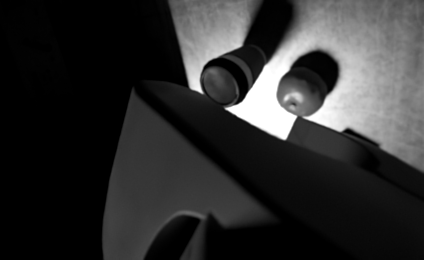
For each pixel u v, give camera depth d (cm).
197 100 8.5
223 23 39.9
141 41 188.6
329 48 30.2
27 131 191.4
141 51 193.1
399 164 7.0
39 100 173.7
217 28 41.0
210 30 42.1
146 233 7.1
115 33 204.5
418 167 27.5
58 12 214.1
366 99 29.1
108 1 194.2
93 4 207.9
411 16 22.8
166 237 7.0
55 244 288.7
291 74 32.1
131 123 9.3
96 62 206.3
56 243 289.6
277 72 37.0
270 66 37.4
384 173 6.0
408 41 23.7
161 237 6.9
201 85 34.3
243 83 30.6
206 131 6.0
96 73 212.1
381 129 28.9
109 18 201.8
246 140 6.1
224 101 32.9
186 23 44.8
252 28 36.9
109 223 10.1
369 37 26.2
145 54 191.5
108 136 244.2
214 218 5.2
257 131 6.8
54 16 221.4
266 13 34.5
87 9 216.1
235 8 37.4
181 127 6.2
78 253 311.1
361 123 30.6
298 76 31.1
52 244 286.0
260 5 34.6
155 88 9.6
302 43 32.6
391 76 26.1
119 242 8.7
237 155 5.3
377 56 26.4
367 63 27.5
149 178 7.2
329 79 31.8
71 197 210.1
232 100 31.8
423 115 25.3
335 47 29.6
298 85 30.8
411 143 27.1
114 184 10.4
